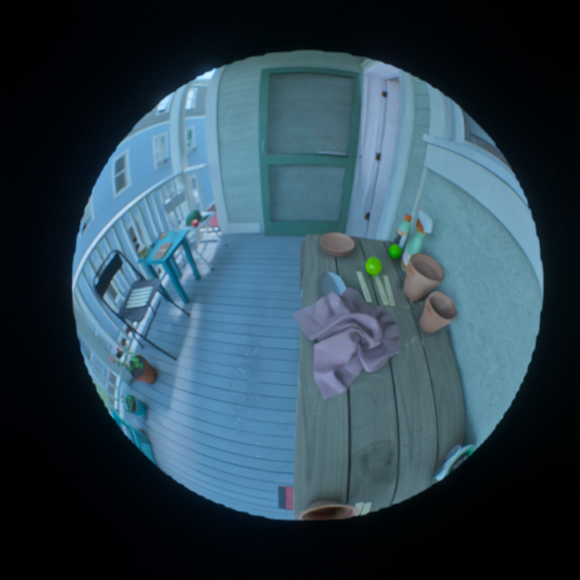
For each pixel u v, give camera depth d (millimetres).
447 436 254
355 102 1104
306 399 362
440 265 565
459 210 431
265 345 1290
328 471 244
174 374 1042
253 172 1731
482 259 355
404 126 609
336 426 319
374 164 1622
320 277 616
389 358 437
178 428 768
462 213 419
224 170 1686
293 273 1797
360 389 378
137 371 841
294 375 1151
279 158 1557
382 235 1091
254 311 1485
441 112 299
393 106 1060
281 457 765
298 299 1587
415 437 279
